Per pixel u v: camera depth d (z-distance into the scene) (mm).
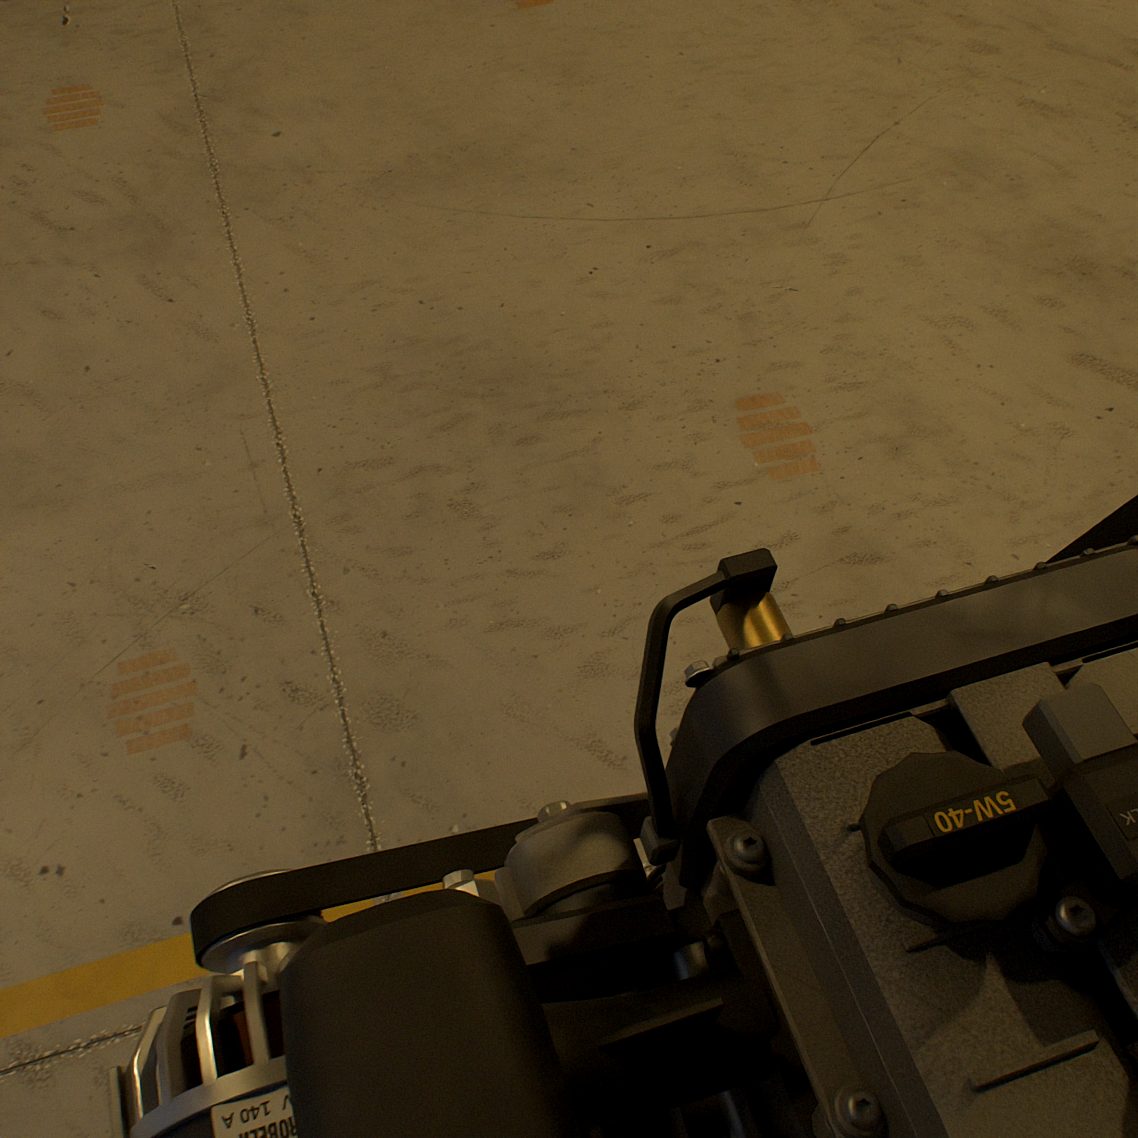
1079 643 417
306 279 2156
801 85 2547
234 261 2179
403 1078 323
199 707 1639
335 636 1711
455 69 2556
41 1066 1364
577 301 2135
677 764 453
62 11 2660
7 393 1977
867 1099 368
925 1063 342
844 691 400
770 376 2035
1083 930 339
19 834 1527
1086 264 2222
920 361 2063
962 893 336
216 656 1688
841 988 378
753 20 2694
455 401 1986
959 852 343
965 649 411
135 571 1771
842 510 1866
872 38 2660
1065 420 1988
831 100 2516
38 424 1938
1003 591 426
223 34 2618
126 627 1713
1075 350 2087
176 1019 477
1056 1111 330
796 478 1902
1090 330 2117
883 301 2151
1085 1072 336
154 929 1459
